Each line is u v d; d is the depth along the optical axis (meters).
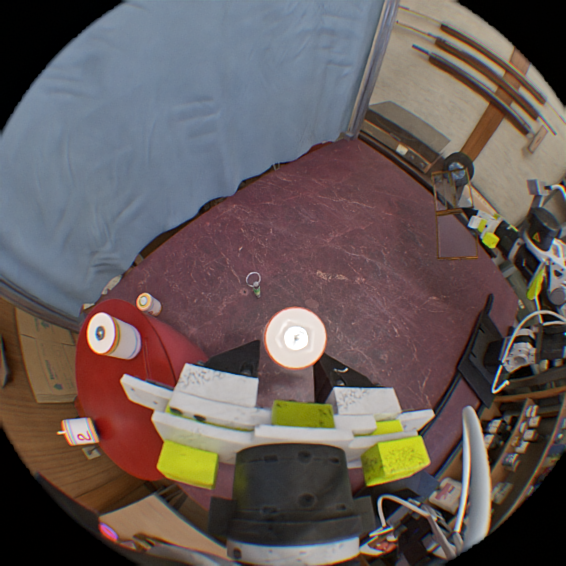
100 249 0.392
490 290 0.584
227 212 0.598
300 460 0.072
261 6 0.176
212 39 0.208
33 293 0.260
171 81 0.255
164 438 0.087
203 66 0.259
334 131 0.730
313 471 0.068
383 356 0.484
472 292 0.572
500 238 0.284
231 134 0.460
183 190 0.490
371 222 0.626
